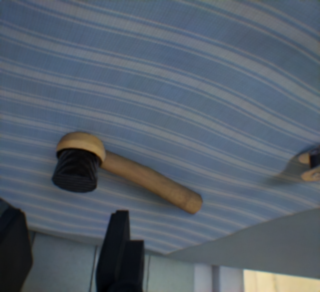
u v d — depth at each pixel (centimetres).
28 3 15.2
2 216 15.7
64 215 36.1
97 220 36.7
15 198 33.3
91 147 21.7
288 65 17.0
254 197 29.5
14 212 15.9
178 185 27.4
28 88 19.8
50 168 27.7
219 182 27.7
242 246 40.8
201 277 66.7
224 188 28.5
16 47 17.3
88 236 41.2
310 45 15.8
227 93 19.0
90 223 37.5
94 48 17.0
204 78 18.2
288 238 37.5
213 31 15.7
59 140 24.2
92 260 55.7
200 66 17.5
